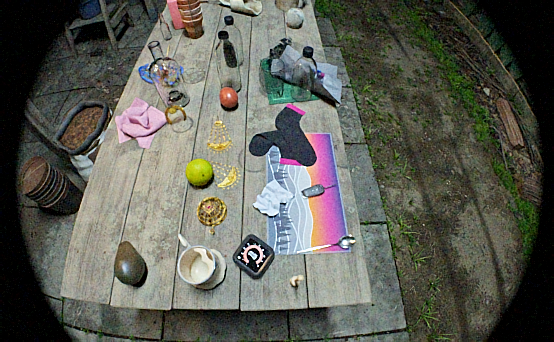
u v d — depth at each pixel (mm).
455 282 1245
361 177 1540
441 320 1144
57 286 1115
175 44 902
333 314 1155
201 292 494
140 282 495
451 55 2325
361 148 1651
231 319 1125
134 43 2157
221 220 561
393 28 2493
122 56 2055
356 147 1653
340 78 1996
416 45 2347
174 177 622
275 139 680
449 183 1553
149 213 571
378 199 1470
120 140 669
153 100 751
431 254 1318
